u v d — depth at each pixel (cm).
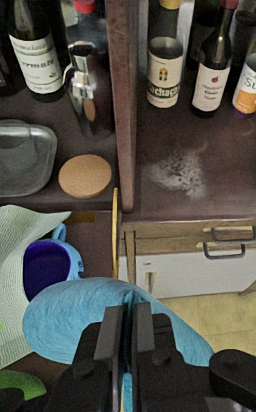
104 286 15.6
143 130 75.0
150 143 73.4
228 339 137.3
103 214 59.9
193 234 76.8
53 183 63.3
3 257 51.8
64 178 62.6
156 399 6.8
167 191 67.6
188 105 82.4
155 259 88.7
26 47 60.9
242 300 147.4
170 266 96.0
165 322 11.9
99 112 62.6
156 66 66.0
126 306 12.7
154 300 16.2
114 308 12.2
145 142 73.3
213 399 8.2
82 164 65.1
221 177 72.4
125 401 11.5
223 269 106.6
